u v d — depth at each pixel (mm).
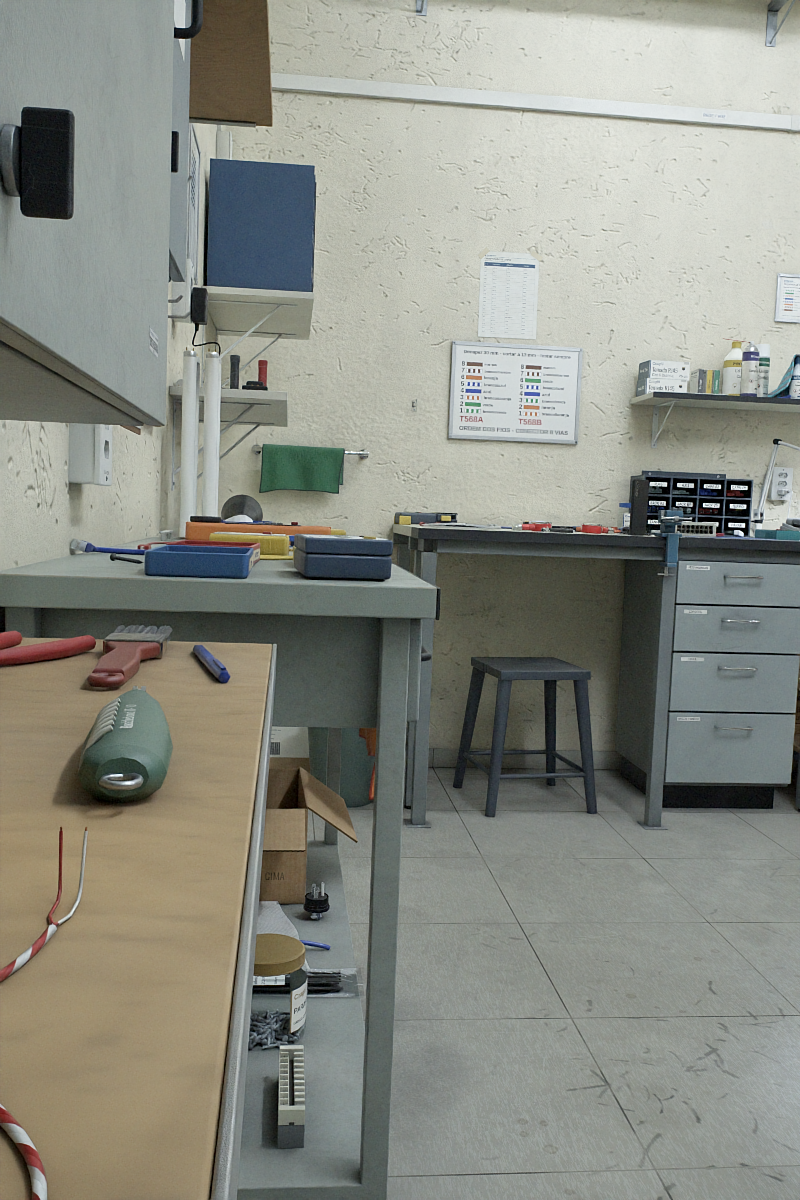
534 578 3813
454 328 3707
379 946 959
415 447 3729
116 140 535
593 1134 1586
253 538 1352
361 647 959
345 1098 1119
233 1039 207
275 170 2828
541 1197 1434
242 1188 966
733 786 3429
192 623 942
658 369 3666
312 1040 1238
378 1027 966
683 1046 1863
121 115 547
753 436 3851
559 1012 1972
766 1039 1900
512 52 3646
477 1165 1499
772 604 3314
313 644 954
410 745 3257
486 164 3669
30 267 369
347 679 960
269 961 1209
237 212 2828
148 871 299
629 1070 1774
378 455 3718
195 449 2074
